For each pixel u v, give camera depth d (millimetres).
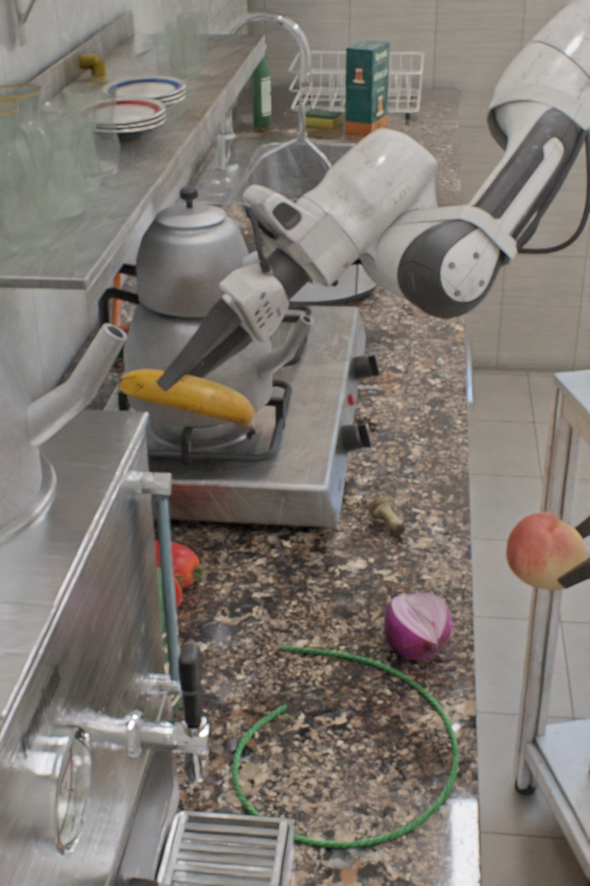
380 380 1815
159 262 1374
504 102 1279
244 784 1084
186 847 977
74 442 823
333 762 1107
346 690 1195
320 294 2119
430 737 1134
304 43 2658
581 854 2001
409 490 1531
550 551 1223
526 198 1238
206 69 1854
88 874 750
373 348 1918
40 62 1680
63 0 1770
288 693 1192
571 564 1228
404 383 1804
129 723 842
